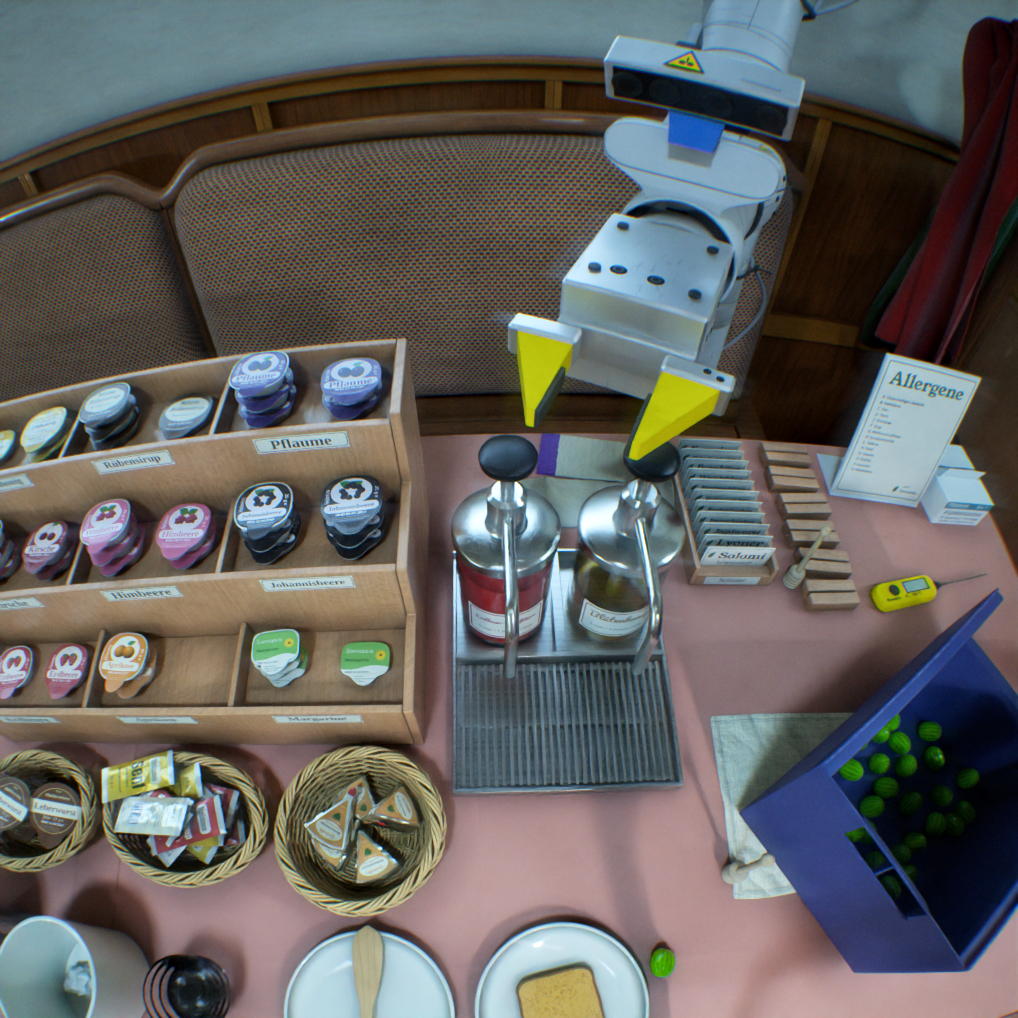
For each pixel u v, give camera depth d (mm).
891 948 421
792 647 666
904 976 508
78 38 564
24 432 529
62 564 558
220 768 572
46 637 614
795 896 553
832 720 627
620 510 526
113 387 523
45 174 788
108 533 526
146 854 571
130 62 637
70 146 741
